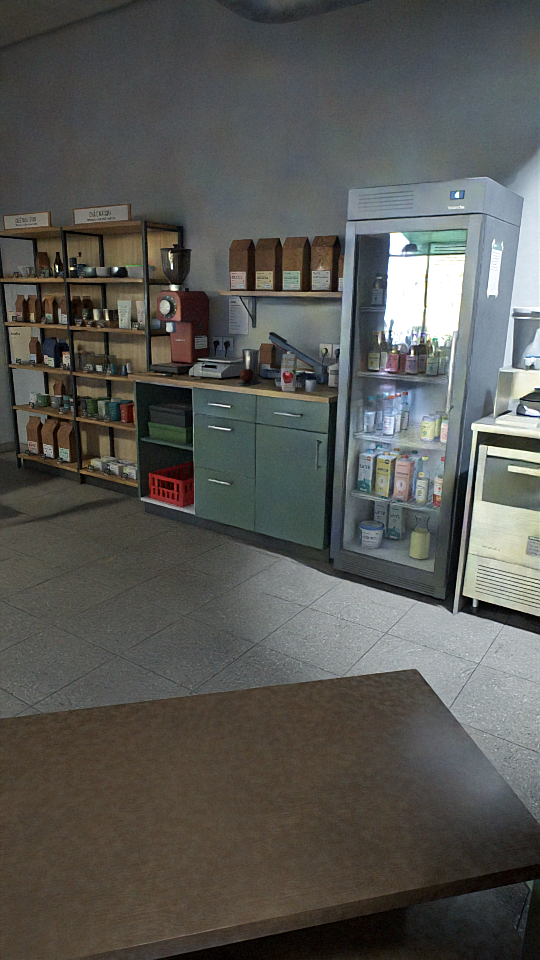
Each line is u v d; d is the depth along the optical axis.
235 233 3.872
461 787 1.261
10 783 1.251
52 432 4.902
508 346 3.111
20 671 2.383
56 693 2.256
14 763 1.304
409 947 1.229
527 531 2.630
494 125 2.929
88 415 4.601
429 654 2.547
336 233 3.495
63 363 4.638
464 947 1.231
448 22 2.942
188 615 2.823
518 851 1.117
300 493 3.321
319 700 1.526
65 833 1.137
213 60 3.692
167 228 3.971
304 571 3.299
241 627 2.729
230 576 3.224
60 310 4.765
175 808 1.197
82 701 2.214
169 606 2.902
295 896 1.025
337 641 2.631
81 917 0.985
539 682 2.372
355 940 1.241
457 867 1.083
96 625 2.724
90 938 0.953
